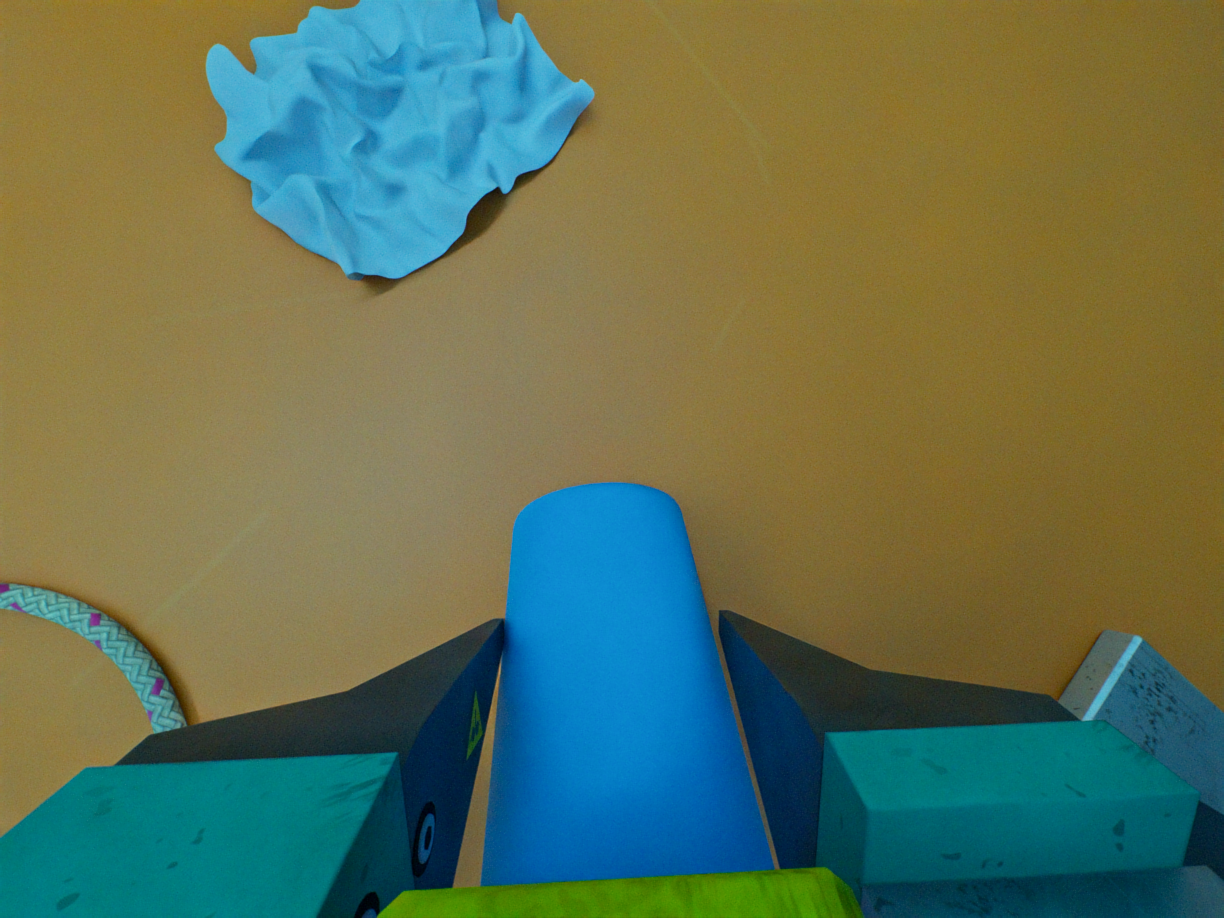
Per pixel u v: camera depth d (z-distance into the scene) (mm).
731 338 221
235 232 206
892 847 56
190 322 198
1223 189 263
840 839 62
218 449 192
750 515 209
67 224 199
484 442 202
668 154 232
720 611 126
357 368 202
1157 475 232
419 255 209
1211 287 252
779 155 238
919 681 81
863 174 241
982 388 230
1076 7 272
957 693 76
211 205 206
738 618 120
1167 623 221
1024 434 228
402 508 195
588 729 103
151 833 53
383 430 199
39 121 205
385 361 204
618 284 219
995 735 64
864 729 69
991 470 224
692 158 233
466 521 197
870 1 259
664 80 238
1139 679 199
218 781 59
